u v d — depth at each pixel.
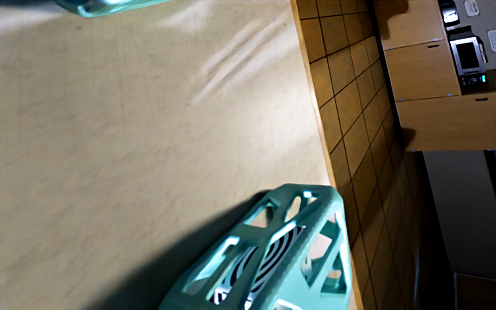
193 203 0.137
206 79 0.161
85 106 0.108
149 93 0.130
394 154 1.890
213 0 0.180
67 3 0.104
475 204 2.266
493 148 1.706
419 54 1.926
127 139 0.118
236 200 0.159
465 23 2.336
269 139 0.196
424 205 2.305
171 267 0.121
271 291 0.104
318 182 0.238
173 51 0.146
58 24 0.106
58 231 0.093
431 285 1.941
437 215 2.399
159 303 0.114
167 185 0.128
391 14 2.026
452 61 1.794
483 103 1.737
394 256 1.462
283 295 0.108
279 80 0.223
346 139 1.278
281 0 0.254
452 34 2.273
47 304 0.087
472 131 1.761
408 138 1.946
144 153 0.122
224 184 0.155
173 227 0.126
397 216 1.650
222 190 0.153
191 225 0.133
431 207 2.419
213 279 0.116
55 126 0.099
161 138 0.130
